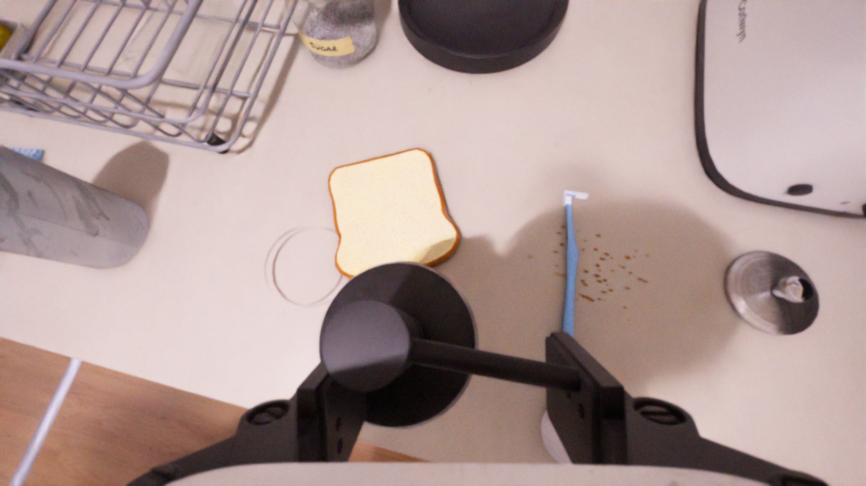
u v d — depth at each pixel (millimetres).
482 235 294
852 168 222
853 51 188
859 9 186
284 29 343
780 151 235
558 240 289
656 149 308
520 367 86
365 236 286
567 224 290
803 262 273
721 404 248
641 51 339
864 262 271
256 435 69
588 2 360
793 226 282
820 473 233
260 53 365
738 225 285
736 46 274
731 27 285
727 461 63
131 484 64
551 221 295
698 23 344
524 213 298
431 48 330
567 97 329
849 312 261
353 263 280
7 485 1082
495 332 271
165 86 360
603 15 354
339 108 340
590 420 80
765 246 278
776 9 241
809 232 280
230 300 291
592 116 321
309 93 347
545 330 270
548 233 292
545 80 335
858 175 226
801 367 252
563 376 86
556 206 298
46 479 1081
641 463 57
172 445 1088
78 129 350
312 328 280
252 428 72
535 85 334
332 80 350
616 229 289
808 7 216
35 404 1147
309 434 78
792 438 240
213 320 287
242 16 382
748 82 254
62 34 389
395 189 296
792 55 222
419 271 144
